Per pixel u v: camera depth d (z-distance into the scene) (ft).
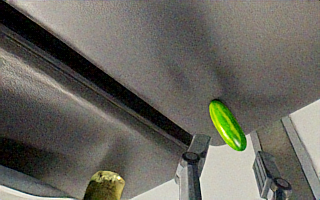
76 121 0.667
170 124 0.898
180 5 0.535
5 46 0.527
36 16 0.514
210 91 0.716
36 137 0.684
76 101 0.629
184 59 0.630
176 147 0.859
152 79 0.662
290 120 1.234
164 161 0.851
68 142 0.716
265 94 0.753
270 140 1.213
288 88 0.749
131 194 0.971
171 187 1.388
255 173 0.509
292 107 0.814
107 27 0.546
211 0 0.538
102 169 0.828
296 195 0.961
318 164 1.008
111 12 0.525
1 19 0.541
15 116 0.625
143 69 0.637
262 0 0.553
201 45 0.609
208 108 0.763
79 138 0.712
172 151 0.845
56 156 0.751
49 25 0.530
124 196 0.972
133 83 0.664
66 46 0.660
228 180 1.204
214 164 1.326
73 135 0.700
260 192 0.441
